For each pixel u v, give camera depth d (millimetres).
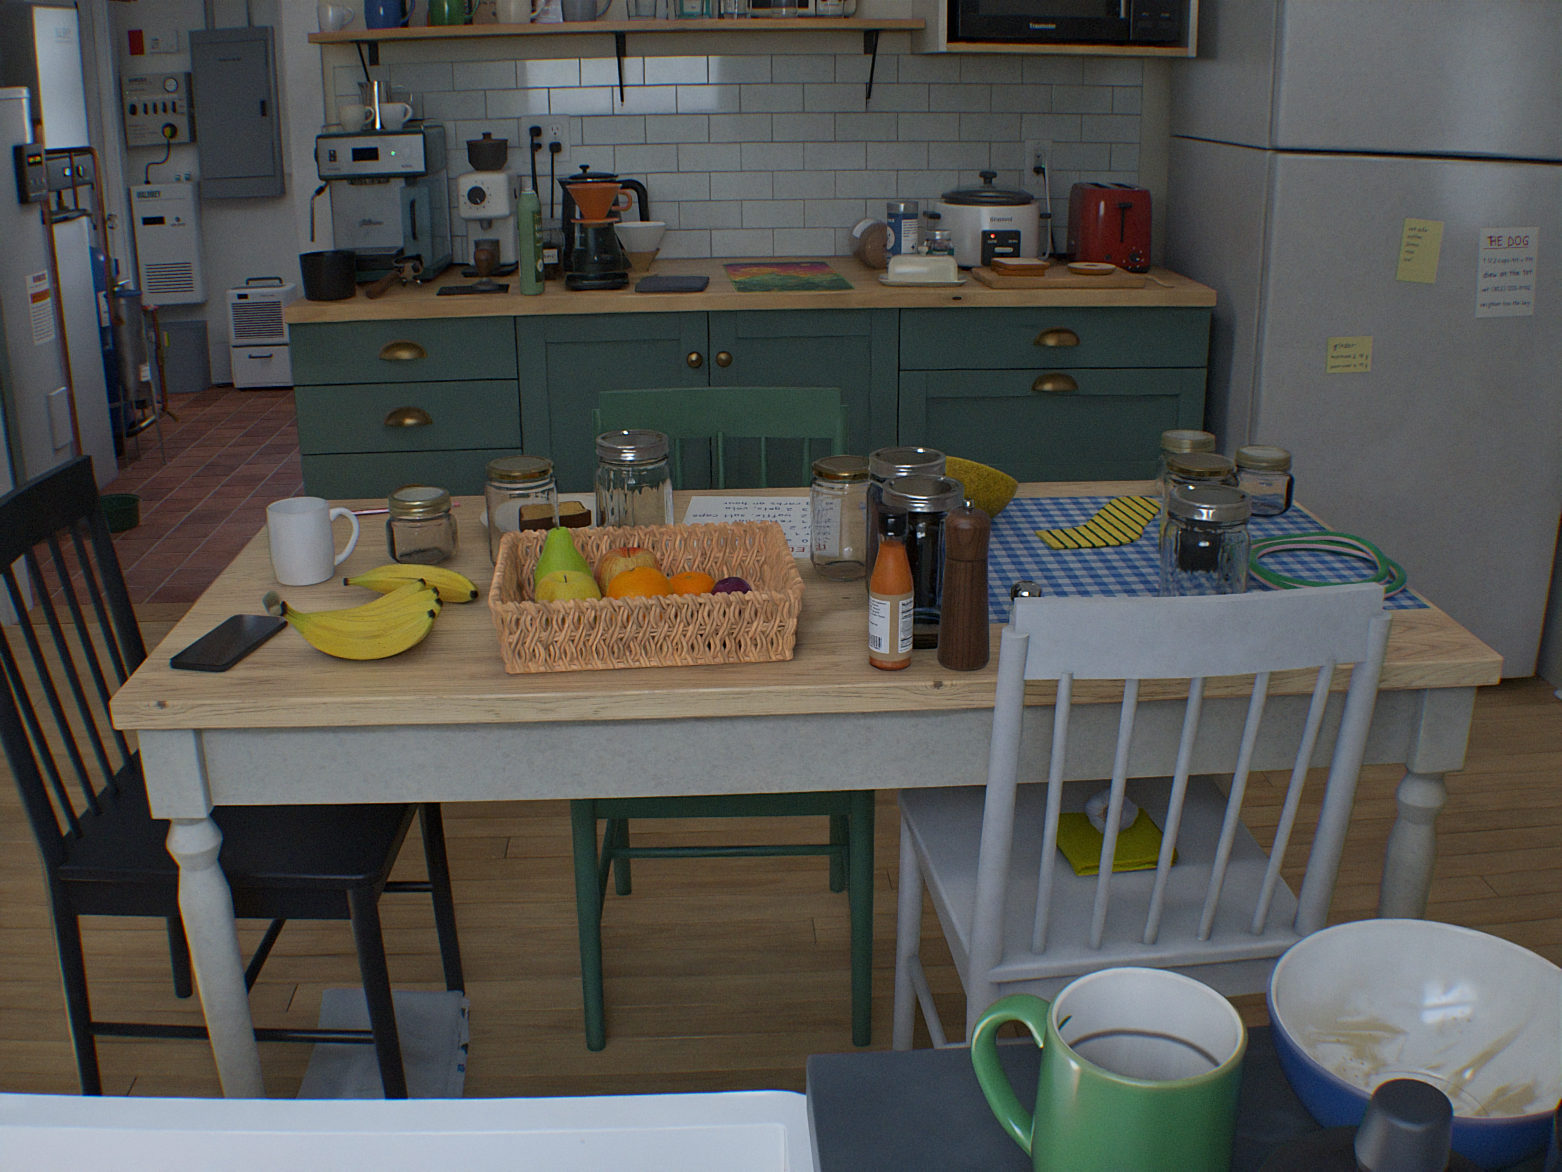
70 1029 1806
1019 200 3301
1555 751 2996
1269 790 2870
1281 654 1395
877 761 1587
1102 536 1961
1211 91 3209
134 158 6501
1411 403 3037
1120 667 1384
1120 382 3160
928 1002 1885
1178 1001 584
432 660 1582
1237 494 1554
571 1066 2085
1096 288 3095
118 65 6303
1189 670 1385
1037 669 1385
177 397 6568
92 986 2241
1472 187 2893
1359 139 2850
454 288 3141
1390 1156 322
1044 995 1566
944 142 3541
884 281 3103
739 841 2715
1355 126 2841
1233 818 1491
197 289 6604
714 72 3457
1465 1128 528
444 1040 2098
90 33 6157
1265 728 1604
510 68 3424
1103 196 3271
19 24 4777
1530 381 3036
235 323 6528
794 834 2739
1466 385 3031
